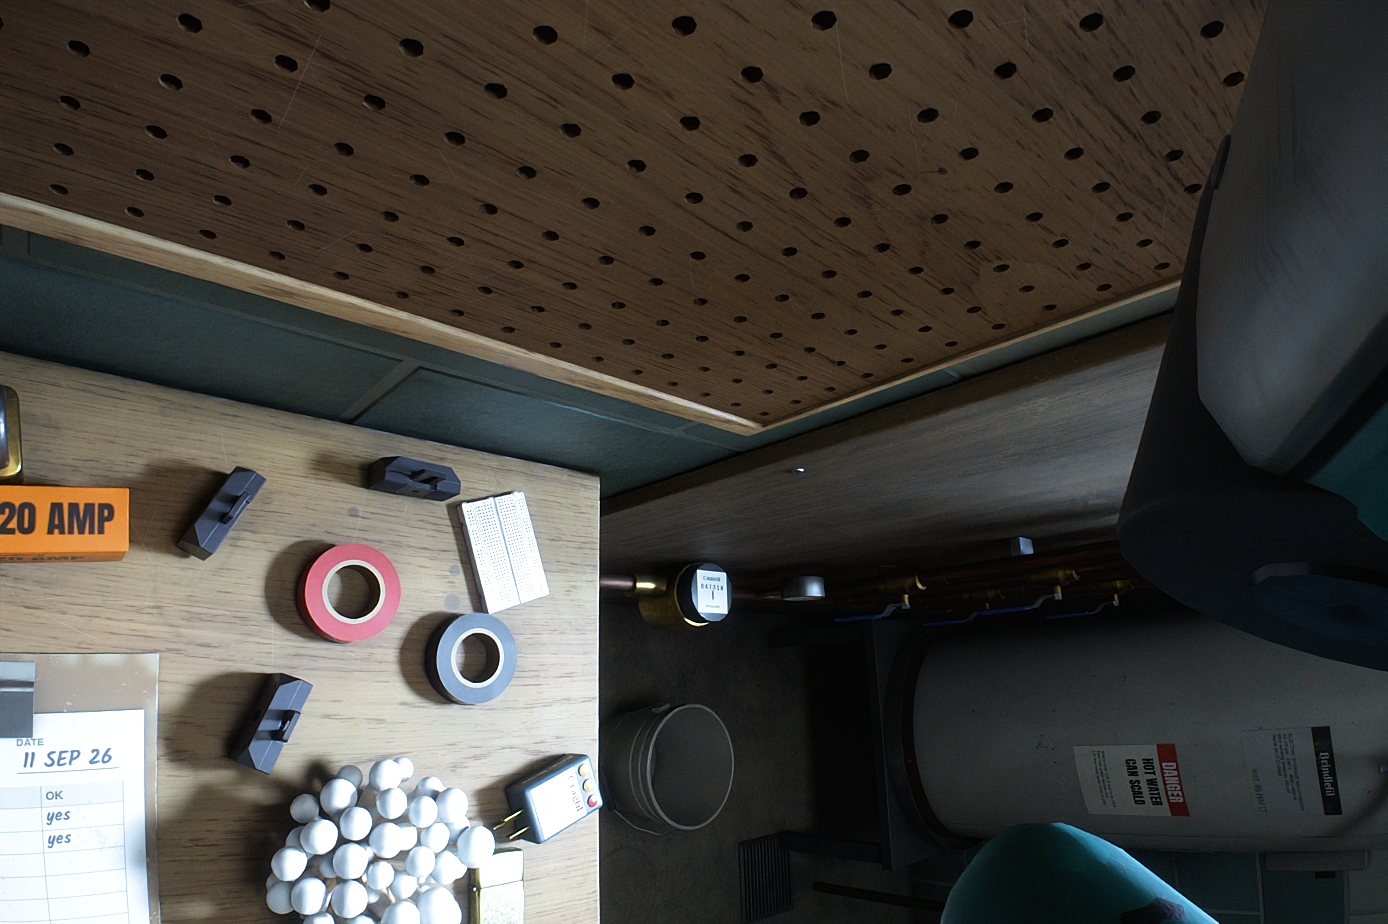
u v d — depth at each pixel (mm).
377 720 477
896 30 186
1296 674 1208
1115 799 1401
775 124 219
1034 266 300
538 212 257
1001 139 226
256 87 193
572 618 600
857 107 213
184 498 427
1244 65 192
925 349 375
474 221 260
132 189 228
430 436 553
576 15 179
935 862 2227
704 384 410
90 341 380
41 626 360
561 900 535
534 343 355
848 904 2055
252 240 262
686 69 198
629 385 403
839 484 653
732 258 289
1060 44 189
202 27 171
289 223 257
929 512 776
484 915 480
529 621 573
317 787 441
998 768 1570
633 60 194
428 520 535
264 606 446
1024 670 1609
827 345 367
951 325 350
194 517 429
